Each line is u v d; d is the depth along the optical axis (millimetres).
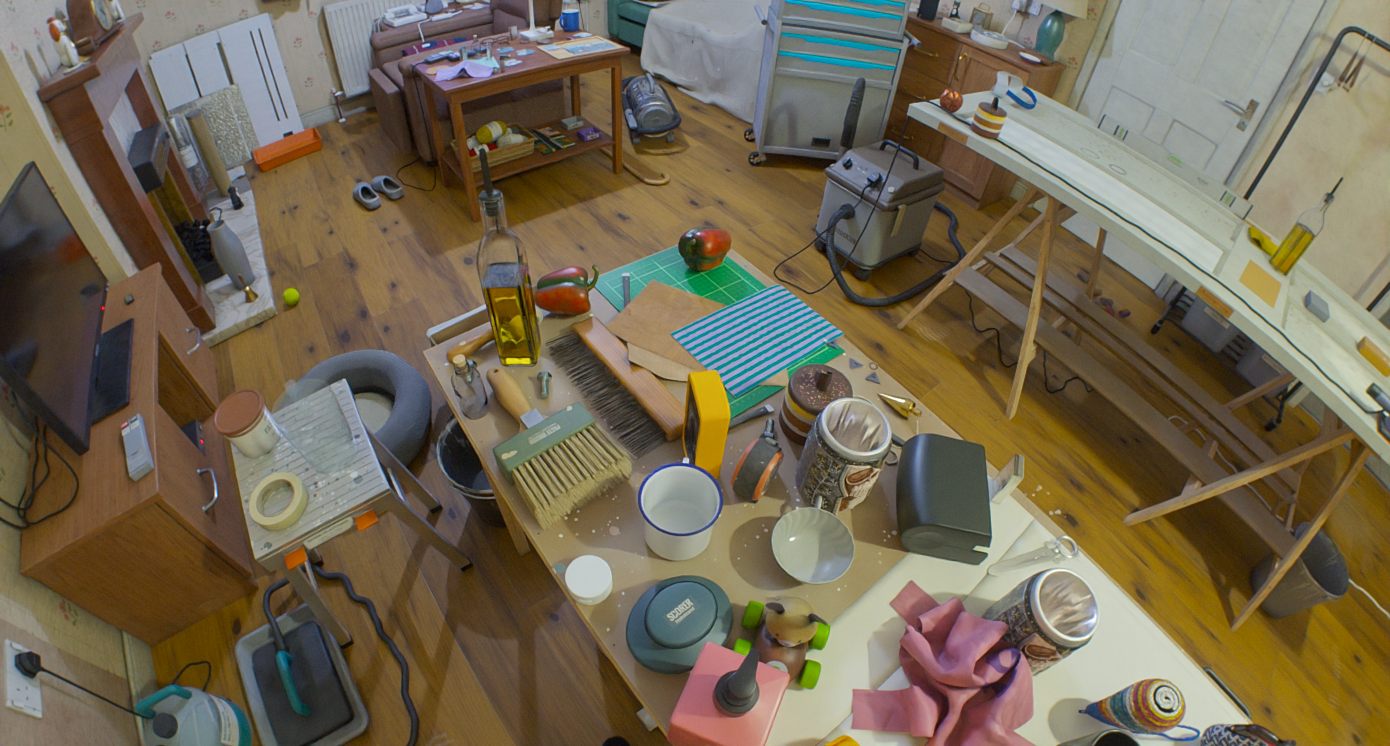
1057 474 1650
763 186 2639
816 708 536
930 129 2665
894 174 1913
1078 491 1611
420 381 1574
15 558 749
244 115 2616
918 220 2103
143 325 1187
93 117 1087
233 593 1198
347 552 1351
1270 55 1474
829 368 738
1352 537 1498
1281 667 1195
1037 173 1264
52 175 1012
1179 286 2287
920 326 2056
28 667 637
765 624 565
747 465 645
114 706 855
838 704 539
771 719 417
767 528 670
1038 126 1511
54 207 953
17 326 708
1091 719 519
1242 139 1741
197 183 2501
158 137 1631
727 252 960
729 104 3158
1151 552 1470
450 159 2353
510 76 1943
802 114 2553
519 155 2349
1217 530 1523
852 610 607
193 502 1061
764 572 633
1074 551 659
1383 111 1190
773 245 2317
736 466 724
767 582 626
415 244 2213
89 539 819
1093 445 1737
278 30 2517
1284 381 1360
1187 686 534
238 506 1394
